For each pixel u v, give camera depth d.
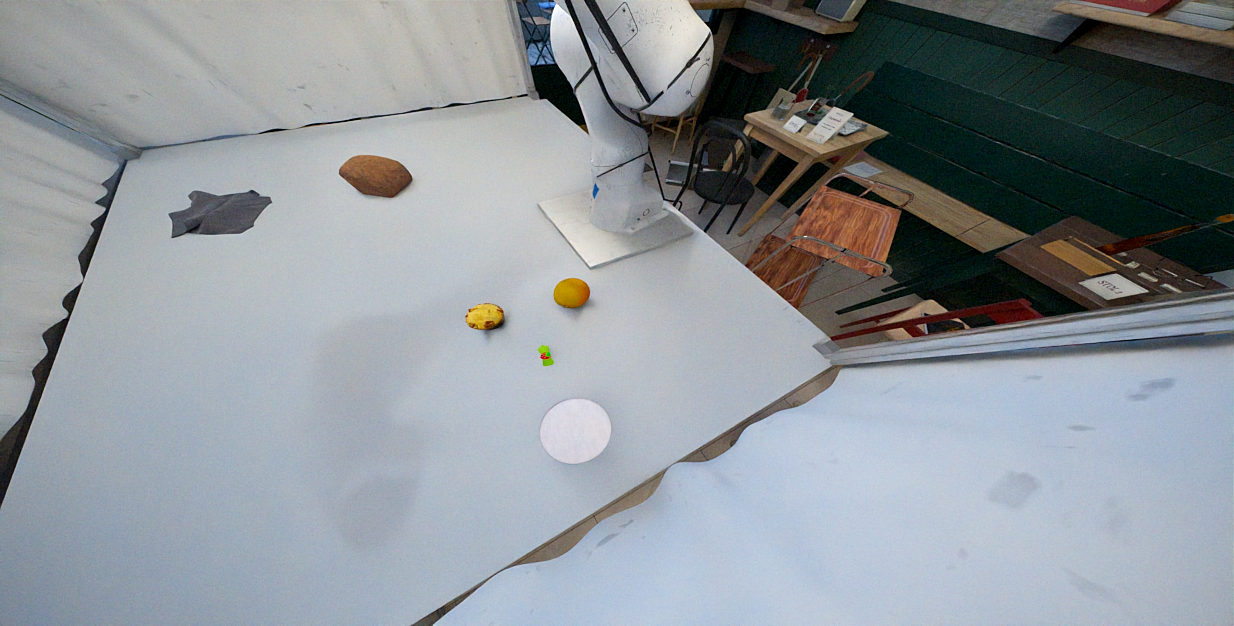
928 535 0.161
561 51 0.330
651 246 0.589
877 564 0.154
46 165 0.550
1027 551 0.130
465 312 0.495
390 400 0.408
